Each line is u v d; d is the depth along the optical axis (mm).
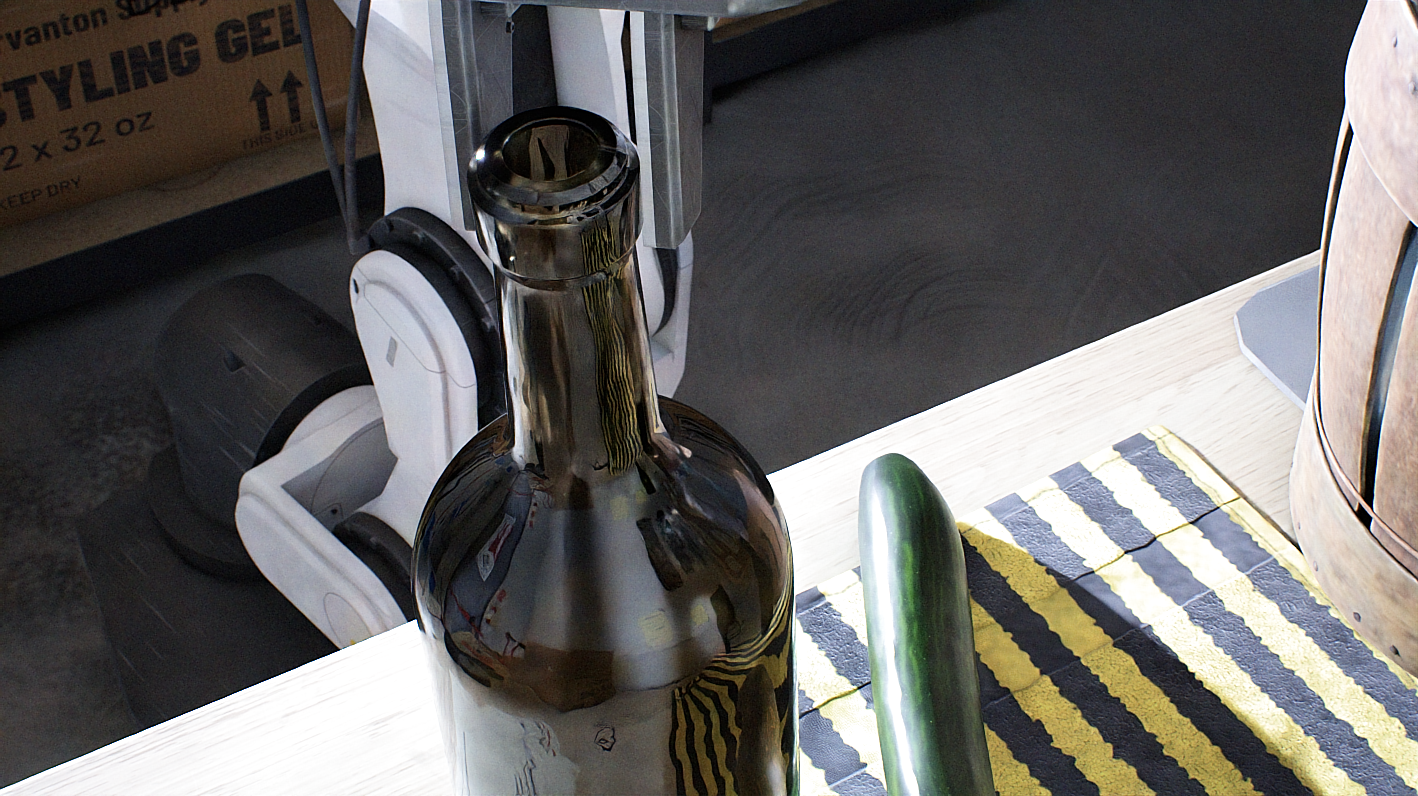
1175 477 926
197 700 1767
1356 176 778
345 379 1768
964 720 798
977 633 868
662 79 505
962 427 949
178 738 834
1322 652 863
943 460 935
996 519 909
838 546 902
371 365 1420
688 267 1454
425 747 832
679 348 1505
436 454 1413
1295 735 836
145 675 1784
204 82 2263
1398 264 759
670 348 1505
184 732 836
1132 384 967
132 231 2261
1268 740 834
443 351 1356
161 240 2277
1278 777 823
